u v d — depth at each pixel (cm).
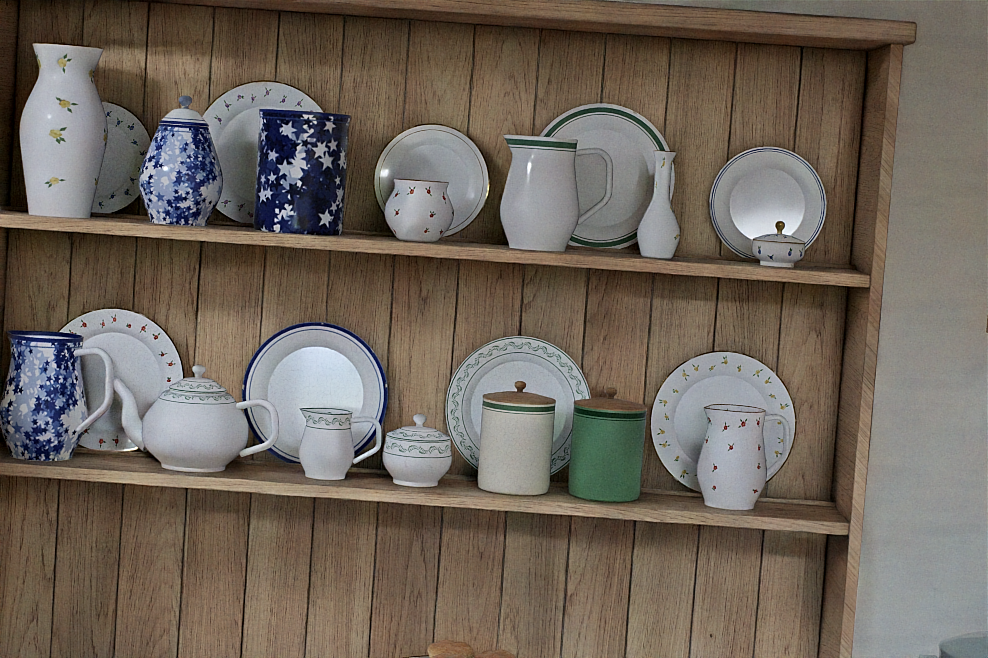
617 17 279.0
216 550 307.9
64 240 304.5
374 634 308.4
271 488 288.7
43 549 308.4
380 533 307.1
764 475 292.6
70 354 292.7
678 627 307.4
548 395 303.8
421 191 288.4
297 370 304.3
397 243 285.5
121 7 301.5
